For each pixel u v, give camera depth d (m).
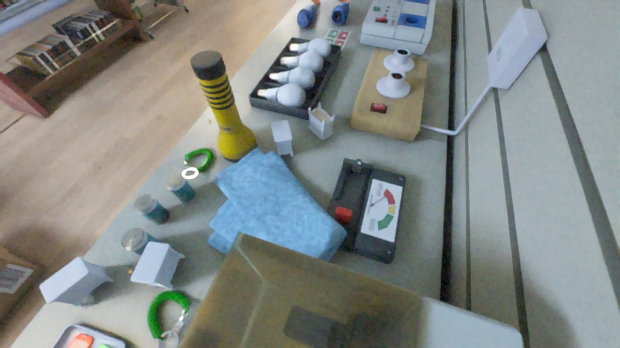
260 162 0.497
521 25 0.350
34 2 2.705
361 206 0.459
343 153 0.539
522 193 0.296
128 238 0.370
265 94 0.608
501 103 0.407
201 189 0.488
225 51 2.373
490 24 0.553
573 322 0.194
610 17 0.239
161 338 0.343
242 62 2.272
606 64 0.230
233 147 0.492
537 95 0.320
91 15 2.059
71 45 1.898
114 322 0.361
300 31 0.828
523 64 0.359
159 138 1.754
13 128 1.806
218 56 0.371
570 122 0.267
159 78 2.138
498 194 0.344
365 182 0.478
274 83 0.667
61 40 1.840
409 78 0.615
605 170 0.203
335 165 0.521
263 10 2.851
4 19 2.524
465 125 0.541
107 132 1.785
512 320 0.256
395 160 0.529
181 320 0.355
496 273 0.302
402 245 0.427
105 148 1.702
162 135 1.770
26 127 1.812
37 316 0.365
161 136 1.764
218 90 0.394
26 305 1.164
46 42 1.824
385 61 0.644
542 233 0.250
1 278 1.087
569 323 0.197
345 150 0.544
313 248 0.378
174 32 2.572
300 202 0.434
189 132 0.572
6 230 1.370
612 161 0.200
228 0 2.997
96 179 1.561
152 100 1.979
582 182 0.224
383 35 0.740
